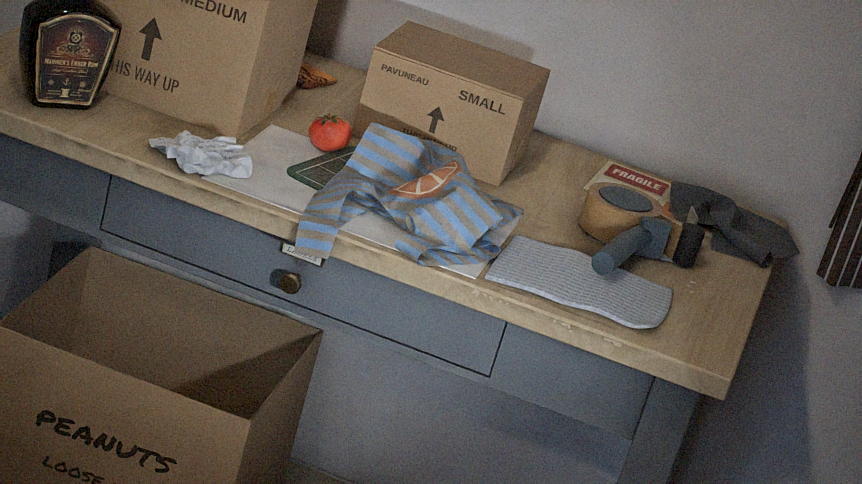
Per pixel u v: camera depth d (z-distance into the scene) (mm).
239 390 3029
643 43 2799
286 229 2377
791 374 2904
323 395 3153
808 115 2763
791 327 2879
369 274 2415
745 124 2795
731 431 2964
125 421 2704
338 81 2854
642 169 2865
